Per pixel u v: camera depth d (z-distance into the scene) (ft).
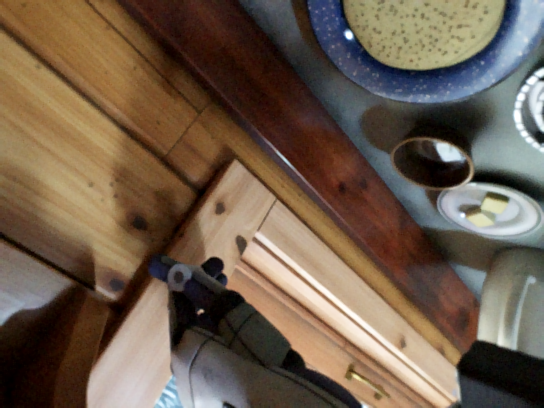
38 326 0.809
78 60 0.949
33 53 0.899
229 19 1.178
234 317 0.624
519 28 0.829
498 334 1.290
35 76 0.886
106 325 0.951
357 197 1.523
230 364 0.577
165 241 1.067
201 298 0.667
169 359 0.984
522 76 0.970
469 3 0.837
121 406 0.900
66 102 0.926
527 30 0.820
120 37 1.020
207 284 0.677
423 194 1.599
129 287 0.996
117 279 0.977
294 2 1.118
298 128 1.338
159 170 1.069
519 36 0.841
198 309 0.836
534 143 1.051
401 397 2.284
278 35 1.256
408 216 1.753
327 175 1.418
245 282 1.615
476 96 1.085
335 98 1.376
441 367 1.864
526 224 1.369
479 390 0.339
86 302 0.763
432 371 1.808
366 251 1.588
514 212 1.387
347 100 1.355
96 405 0.865
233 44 1.182
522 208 1.327
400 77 1.104
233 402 0.559
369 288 1.536
